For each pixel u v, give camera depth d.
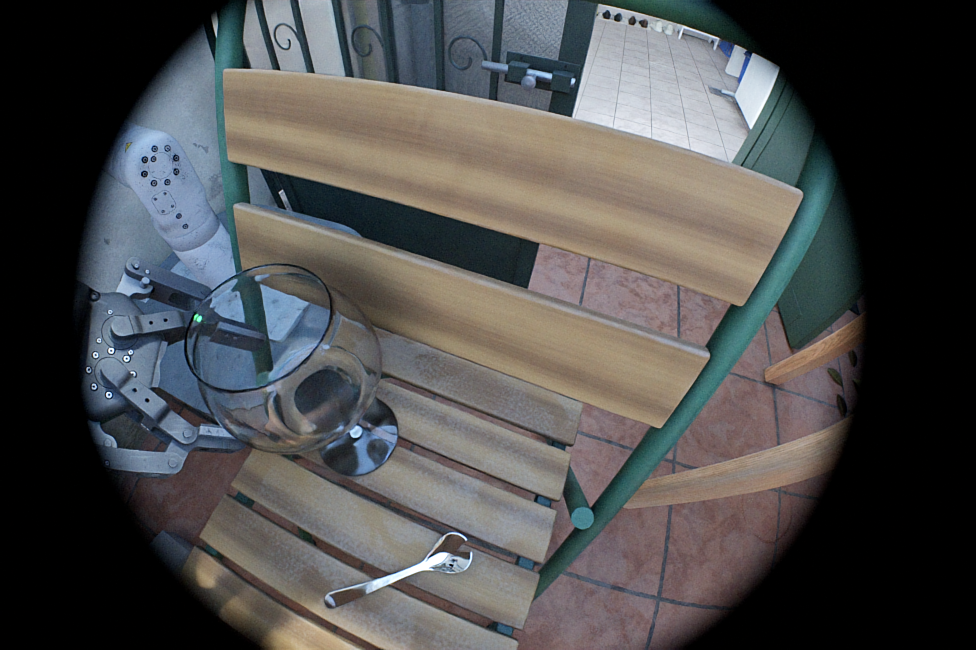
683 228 0.175
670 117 1.780
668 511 0.713
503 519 0.321
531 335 0.235
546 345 0.235
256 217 0.267
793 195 0.149
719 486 0.453
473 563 0.299
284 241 0.268
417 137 0.198
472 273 0.236
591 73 2.083
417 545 0.306
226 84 0.219
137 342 0.183
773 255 0.172
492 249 0.871
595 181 0.179
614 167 0.173
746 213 0.161
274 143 0.230
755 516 0.696
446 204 0.212
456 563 0.294
